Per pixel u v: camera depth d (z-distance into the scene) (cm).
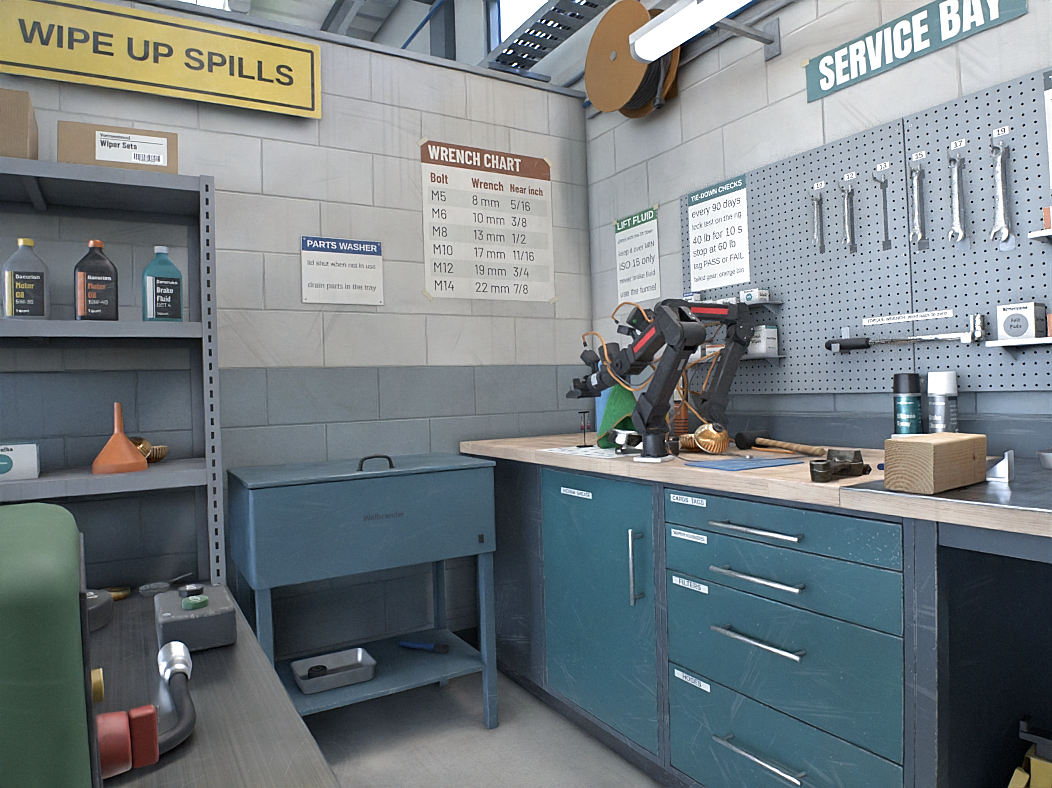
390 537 200.1
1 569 22.5
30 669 22.4
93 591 75.3
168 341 216.0
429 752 203.8
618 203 286.0
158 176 178.6
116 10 204.9
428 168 264.4
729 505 154.3
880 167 183.6
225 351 225.5
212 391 184.7
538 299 289.5
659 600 175.4
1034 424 153.5
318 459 240.9
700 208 242.3
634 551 183.6
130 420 210.5
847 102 194.1
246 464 228.3
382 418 253.3
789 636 140.7
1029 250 152.8
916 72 176.2
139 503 211.4
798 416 210.1
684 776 168.4
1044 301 150.5
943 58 170.0
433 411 264.0
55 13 196.4
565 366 296.2
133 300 211.5
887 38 182.3
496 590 252.6
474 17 412.0
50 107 200.0
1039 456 137.6
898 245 180.2
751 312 224.1
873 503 119.8
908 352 178.7
